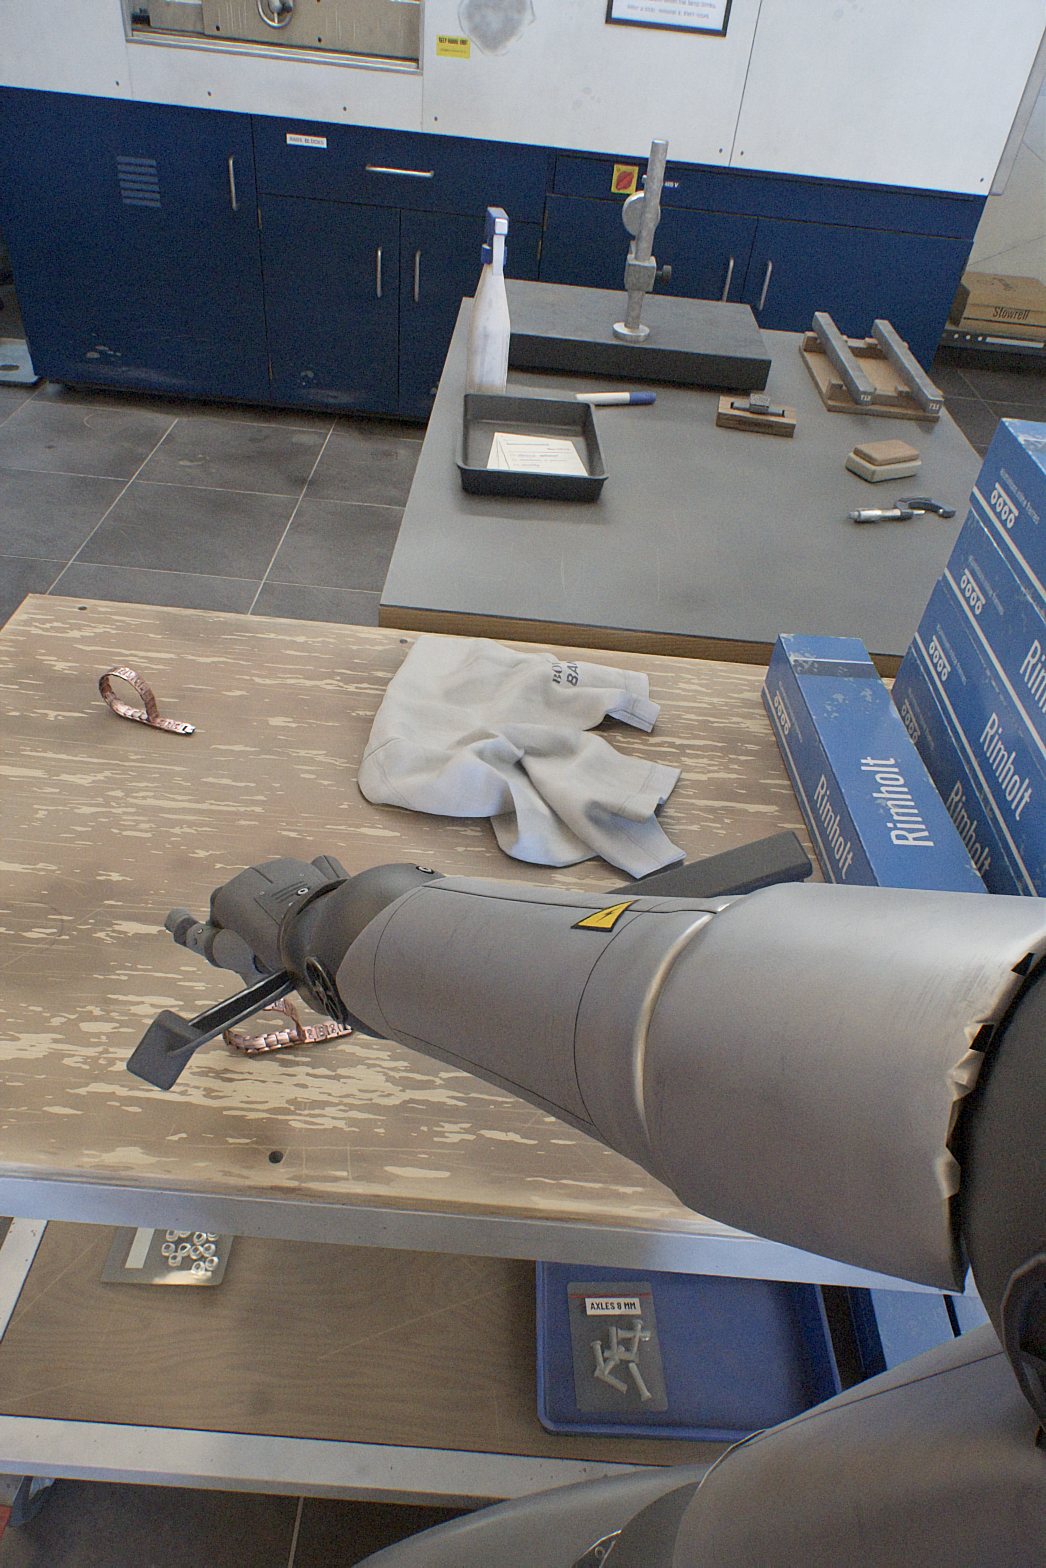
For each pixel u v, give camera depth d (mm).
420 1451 1067
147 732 944
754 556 1284
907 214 2967
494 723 931
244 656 1047
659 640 1140
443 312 3189
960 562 935
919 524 1395
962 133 2793
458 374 1662
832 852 862
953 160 2836
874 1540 193
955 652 929
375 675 1042
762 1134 184
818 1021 179
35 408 3353
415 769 907
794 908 210
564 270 3094
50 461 3082
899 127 2791
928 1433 187
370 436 3424
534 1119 683
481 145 2889
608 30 2678
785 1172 180
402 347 3264
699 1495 309
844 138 2813
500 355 1523
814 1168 173
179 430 3324
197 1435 1060
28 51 2762
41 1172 635
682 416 1612
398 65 2760
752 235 3010
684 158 2860
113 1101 666
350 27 2813
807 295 3111
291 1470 1044
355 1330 1150
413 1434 1079
